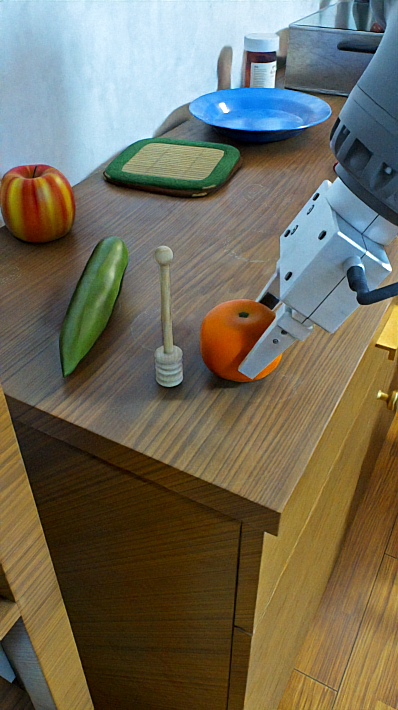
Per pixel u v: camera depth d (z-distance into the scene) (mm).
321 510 653
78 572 585
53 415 414
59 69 666
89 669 750
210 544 430
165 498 425
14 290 539
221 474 370
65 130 705
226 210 667
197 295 531
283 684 936
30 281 551
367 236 356
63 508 519
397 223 346
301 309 358
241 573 435
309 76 1026
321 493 604
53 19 636
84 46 691
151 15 785
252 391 430
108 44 727
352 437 712
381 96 311
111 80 753
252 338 405
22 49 611
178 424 405
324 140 845
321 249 337
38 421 428
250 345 405
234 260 579
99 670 732
